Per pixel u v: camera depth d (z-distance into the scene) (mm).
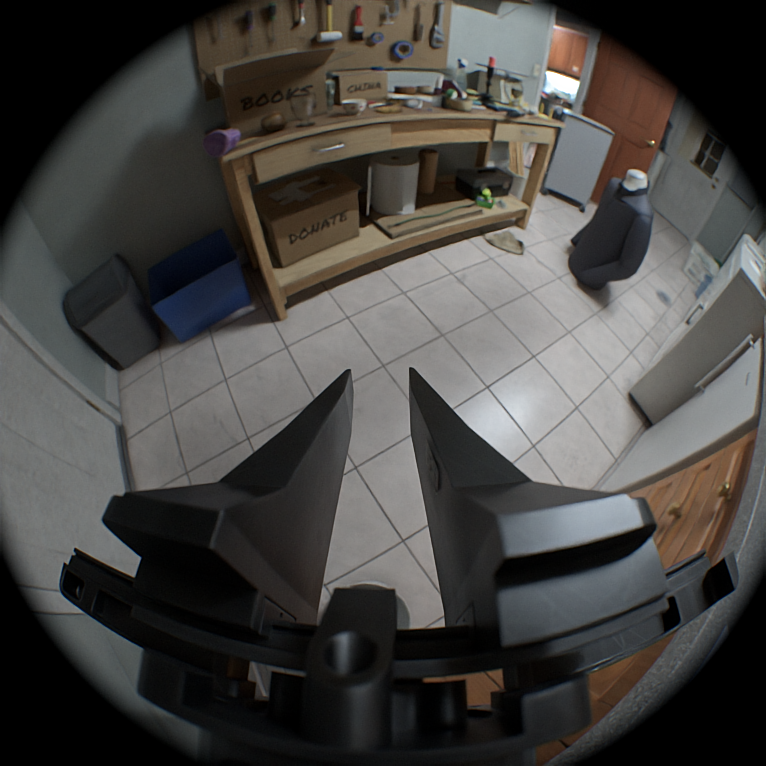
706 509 338
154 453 1115
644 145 1466
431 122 953
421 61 1040
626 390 1314
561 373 1347
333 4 579
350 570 959
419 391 92
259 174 813
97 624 410
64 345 844
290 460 66
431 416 80
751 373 443
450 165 1846
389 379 1311
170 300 1154
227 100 628
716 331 714
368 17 703
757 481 204
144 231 1113
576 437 1197
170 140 844
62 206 669
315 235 1309
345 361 1348
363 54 907
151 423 1181
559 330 1473
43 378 650
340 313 1475
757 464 226
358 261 1452
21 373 519
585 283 1583
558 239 1897
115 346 1167
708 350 779
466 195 1706
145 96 578
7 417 411
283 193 1205
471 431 74
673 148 1828
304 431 76
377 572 958
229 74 511
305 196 1174
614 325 1521
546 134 1201
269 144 733
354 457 1153
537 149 1396
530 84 1374
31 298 614
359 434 1196
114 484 916
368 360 1352
